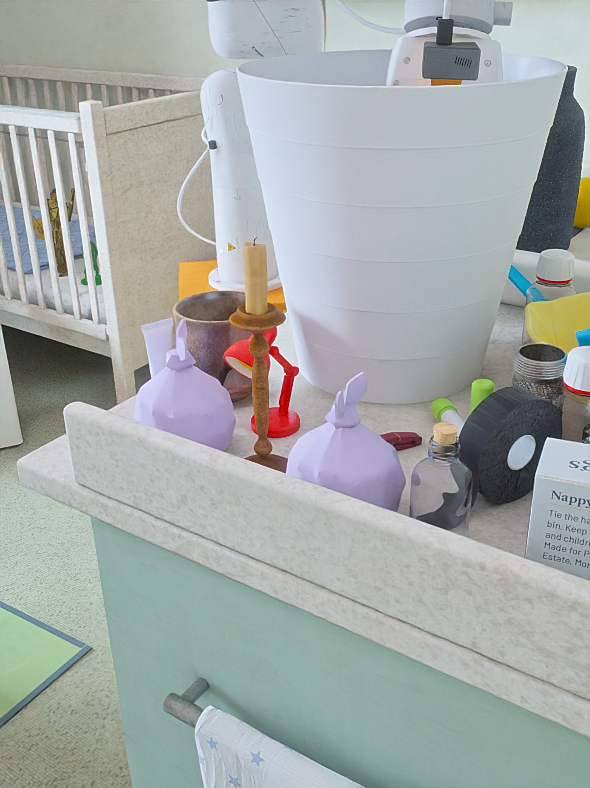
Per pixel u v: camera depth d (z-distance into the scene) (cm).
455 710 54.5
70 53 314.5
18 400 278.1
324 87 62.9
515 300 98.5
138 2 288.2
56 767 151.1
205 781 67.7
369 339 74.6
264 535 56.5
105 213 224.1
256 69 79.1
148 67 296.5
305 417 76.5
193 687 68.7
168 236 248.1
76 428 63.9
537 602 46.0
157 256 246.3
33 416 268.1
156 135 234.2
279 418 74.4
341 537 52.5
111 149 222.0
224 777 65.6
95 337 246.9
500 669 49.5
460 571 48.2
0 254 258.0
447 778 57.4
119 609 72.7
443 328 74.2
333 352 77.3
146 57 295.3
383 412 77.0
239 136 120.4
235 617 63.9
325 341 77.1
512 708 51.6
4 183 244.0
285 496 53.9
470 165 65.6
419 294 71.5
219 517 58.4
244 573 59.3
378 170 65.2
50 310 255.9
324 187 67.7
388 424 75.1
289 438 73.2
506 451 61.4
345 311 73.8
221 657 66.9
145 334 73.5
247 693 66.8
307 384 82.4
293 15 114.3
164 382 67.7
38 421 265.2
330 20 251.5
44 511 221.6
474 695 53.0
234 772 64.7
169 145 239.4
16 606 189.1
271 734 67.2
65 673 171.0
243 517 57.0
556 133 100.3
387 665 56.4
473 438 60.7
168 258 250.4
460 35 71.2
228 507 57.5
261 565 58.1
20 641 178.6
